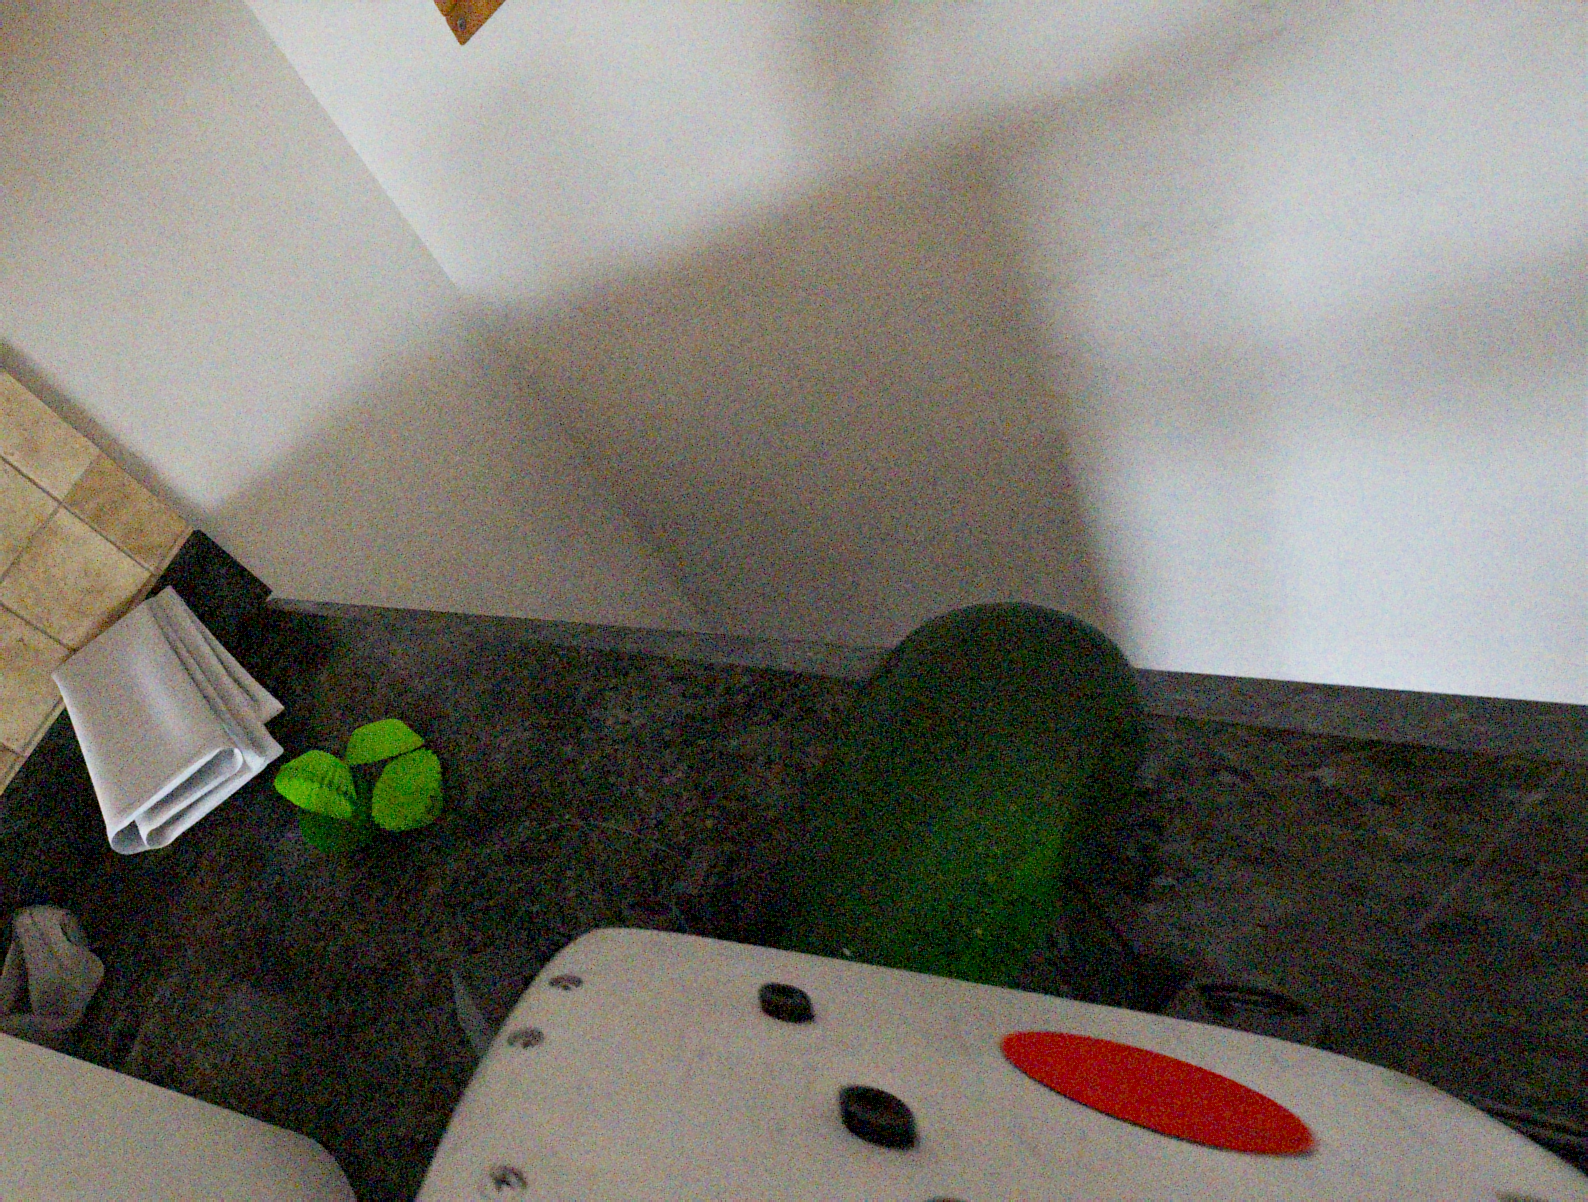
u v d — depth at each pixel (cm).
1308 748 13.9
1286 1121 6.4
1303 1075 7.1
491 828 28.4
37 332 55.0
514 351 77.8
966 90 39.6
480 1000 13.2
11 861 56.3
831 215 48.7
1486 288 35.1
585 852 24.6
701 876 15.7
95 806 59.1
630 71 48.2
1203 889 13.9
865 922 14.1
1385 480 43.8
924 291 49.5
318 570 69.9
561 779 27.3
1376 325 38.3
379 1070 25.6
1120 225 40.7
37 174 53.8
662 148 51.2
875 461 63.6
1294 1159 6.0
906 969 13.6
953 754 14.3
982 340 50.1
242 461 64.6
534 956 15.0
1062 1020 8.4
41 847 57.3
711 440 72.5
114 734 45.6
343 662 46.5
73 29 53.9
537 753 29.0
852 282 51.7
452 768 32.3
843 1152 6.4
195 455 62.4
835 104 43.4
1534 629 46.1
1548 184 31.5
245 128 61.4
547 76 51.5
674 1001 9.6
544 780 27.9
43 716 57.3
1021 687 14.2
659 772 24.3
